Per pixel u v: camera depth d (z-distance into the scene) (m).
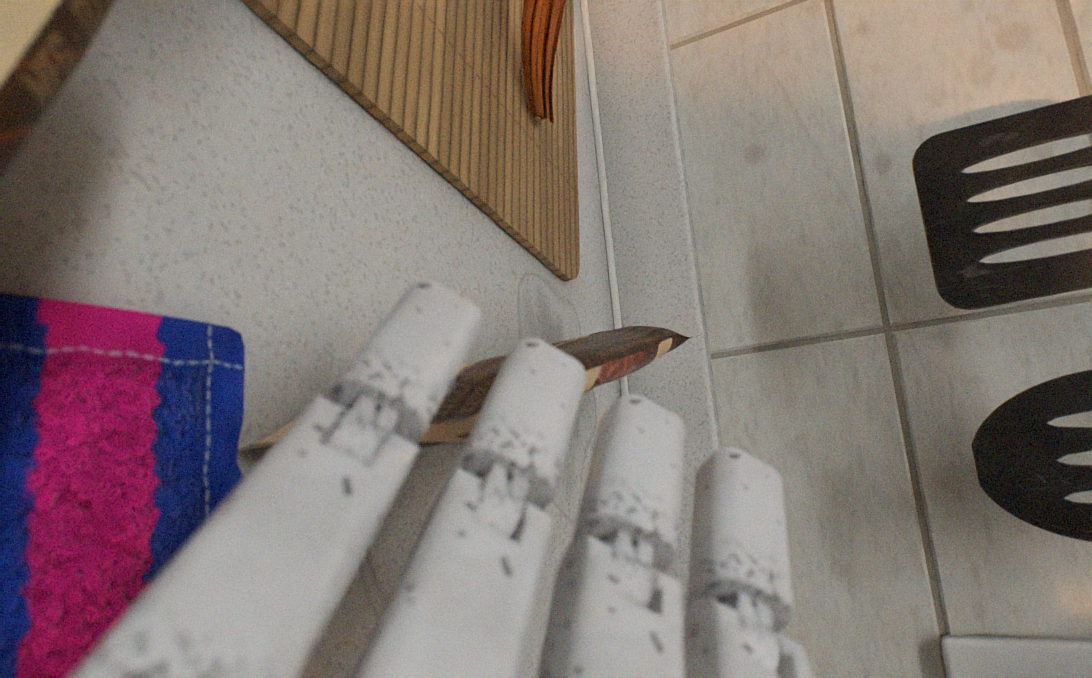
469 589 0.070
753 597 0.095
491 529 0.082
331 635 0.162
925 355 0.328
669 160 0.385
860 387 0.339
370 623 0.175
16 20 0.064
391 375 0.090
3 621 0.101
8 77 0.063
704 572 0.097
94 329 0.119
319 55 0.185
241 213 0.158
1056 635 0.291
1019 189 0.319
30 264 0.115
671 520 0.095
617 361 0.205
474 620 0.067
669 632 0.079
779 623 0.097
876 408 0.335
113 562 0.116
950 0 0.344
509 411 0.095
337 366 0.179
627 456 0.100
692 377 0.362
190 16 0.154
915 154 0.280
